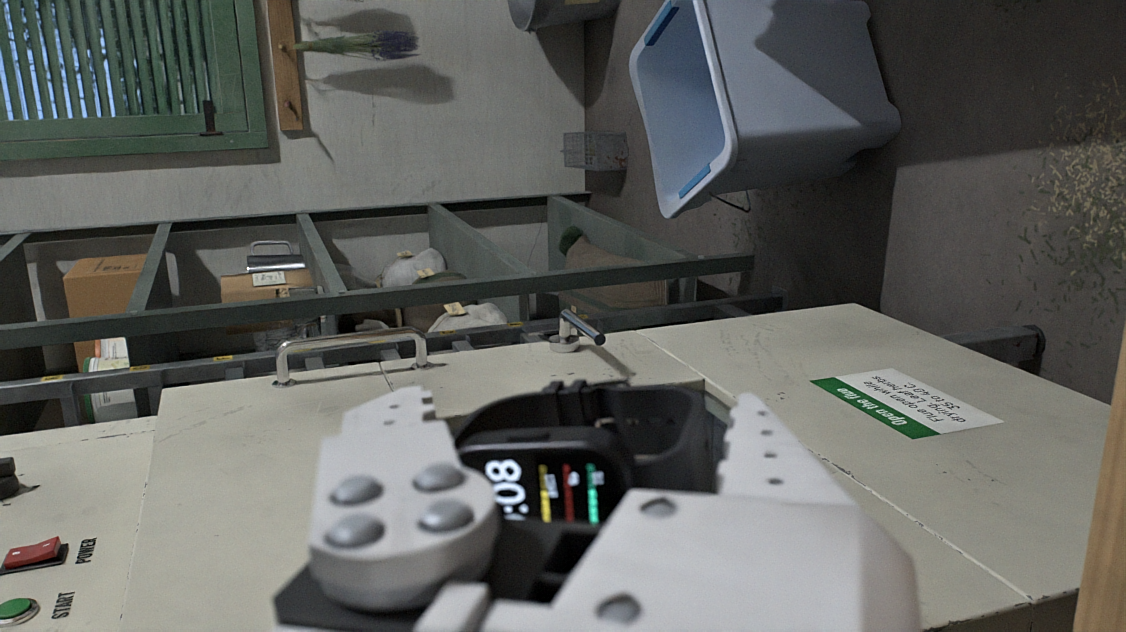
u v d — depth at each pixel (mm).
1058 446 745
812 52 1467
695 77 1666
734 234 2042
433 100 2668
